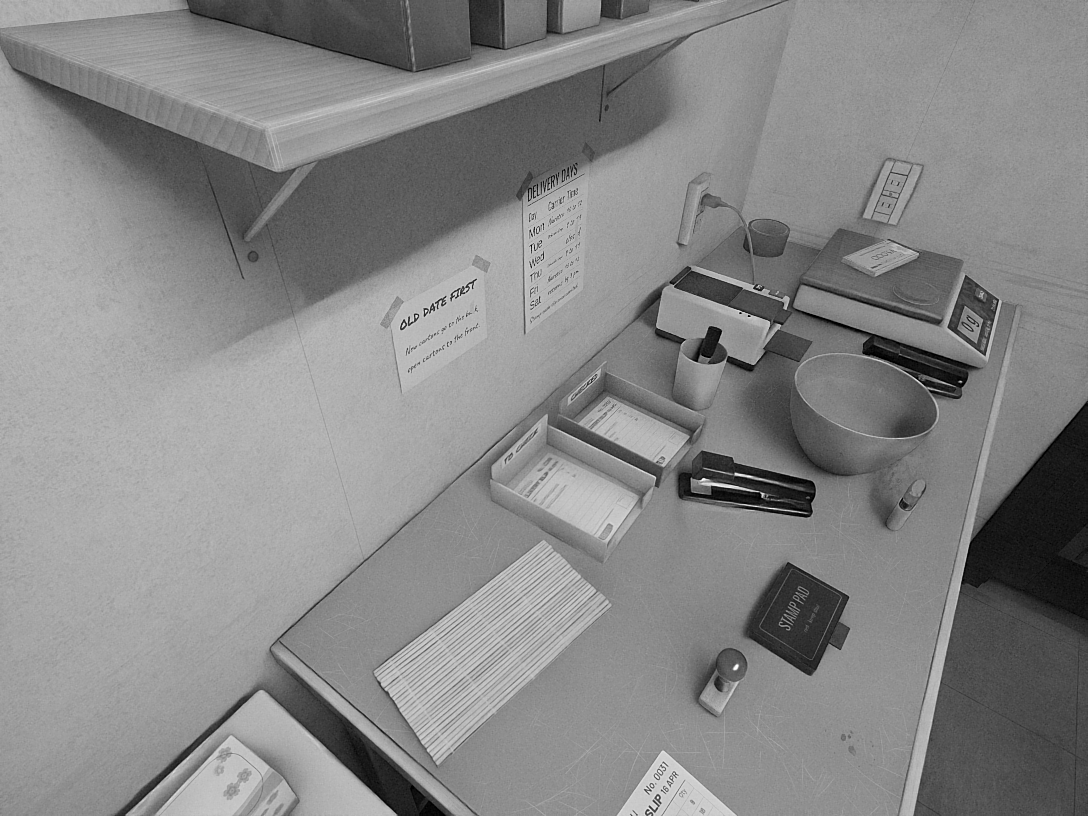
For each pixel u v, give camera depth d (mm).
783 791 570
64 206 359
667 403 923
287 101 243
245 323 485
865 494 849
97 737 534
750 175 1434
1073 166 1114
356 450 659
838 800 567
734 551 768
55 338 382
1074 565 1556
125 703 543
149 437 458
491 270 730
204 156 407
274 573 632
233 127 232
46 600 446
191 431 485
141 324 420
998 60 1095
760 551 770
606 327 1091
